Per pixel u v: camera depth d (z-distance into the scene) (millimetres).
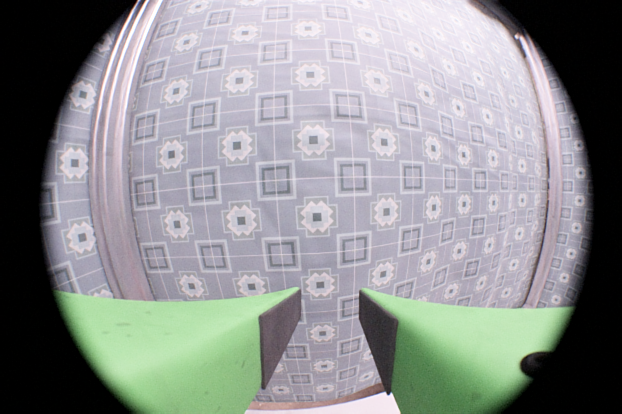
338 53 135
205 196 141
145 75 106
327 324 168
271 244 155
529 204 205
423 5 142
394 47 142
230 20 116
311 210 152
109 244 89
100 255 92
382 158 155
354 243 159
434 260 189
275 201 150
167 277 139
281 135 144
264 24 125
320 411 171
